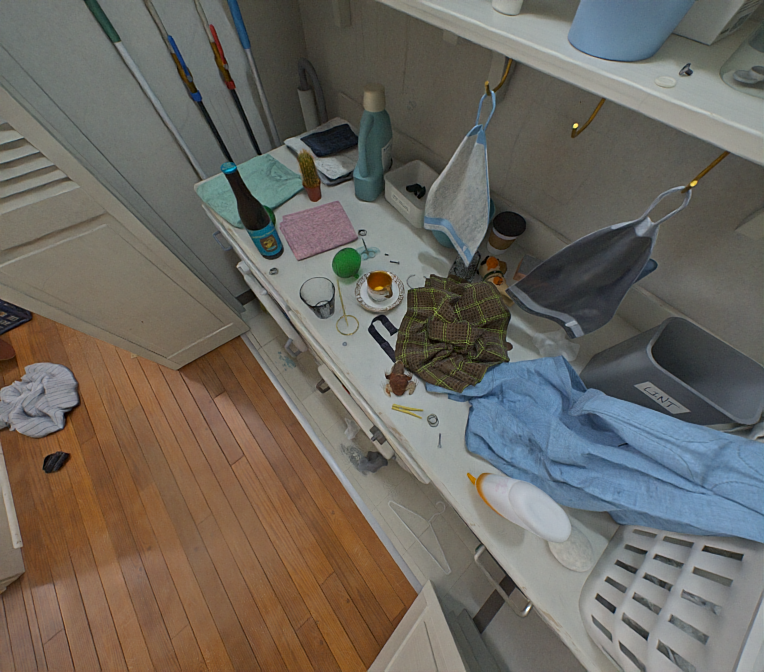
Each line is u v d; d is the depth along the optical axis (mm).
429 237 811
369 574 1160
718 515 298
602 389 559
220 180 885
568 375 507
